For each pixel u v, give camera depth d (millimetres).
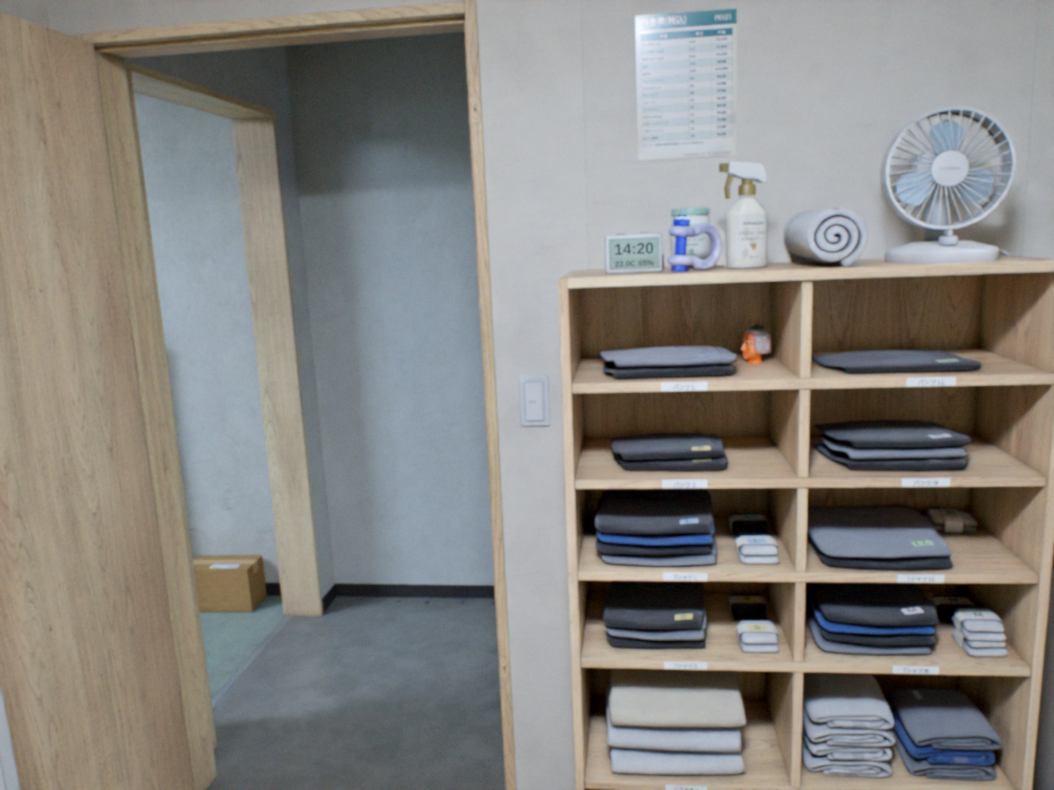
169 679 2134
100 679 1865
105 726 1879
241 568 3490
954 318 1779
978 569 1567
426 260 3313
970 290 1764
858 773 1699
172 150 3351
